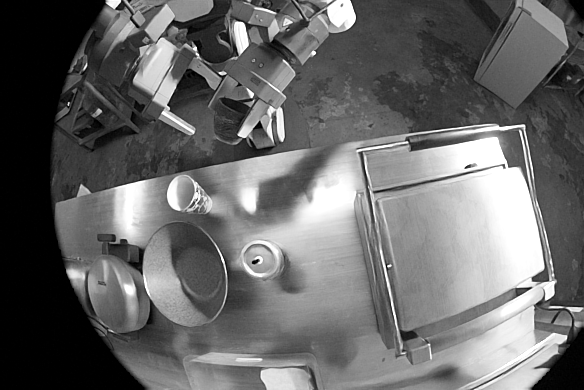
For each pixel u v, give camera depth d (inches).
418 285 15.09
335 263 22.32
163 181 24.69
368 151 16.37
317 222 23.54
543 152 65.22
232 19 26.92
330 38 77.94
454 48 78.12
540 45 45.12
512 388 11.70
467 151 25.95
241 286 21.42
